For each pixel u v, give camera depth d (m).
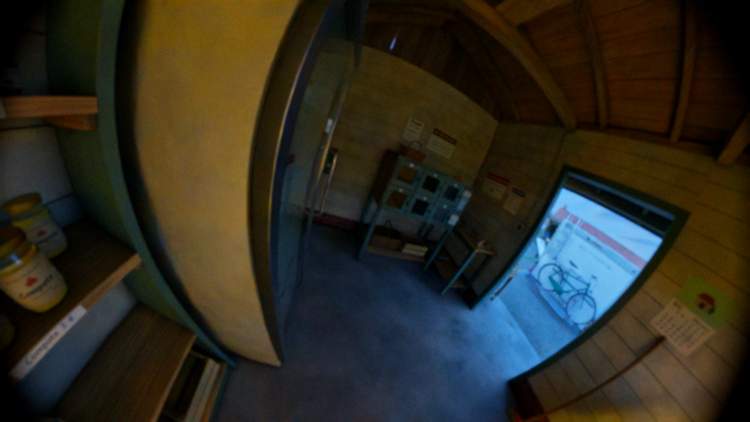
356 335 1.130
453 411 0.647
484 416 0.581
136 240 0.133
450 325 1.463
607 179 0.528
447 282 1.834
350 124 1.784
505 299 2.160
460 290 1.974
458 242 2.377
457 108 1.757
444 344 1.231
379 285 1.731
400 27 1.220
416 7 0.847
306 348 0.896
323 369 0.804
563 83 0.641
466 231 1.925
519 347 1.254
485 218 1.963
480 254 1.901
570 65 0.466
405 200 1.664
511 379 0.833
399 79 1.555
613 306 0.349
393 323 1.339
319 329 1.069
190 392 0.246
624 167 0.381
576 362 0.426
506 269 1.455
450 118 1.824
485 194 2.038
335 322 1.176
